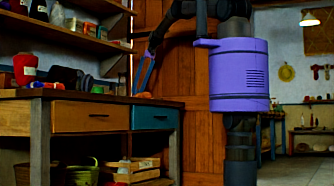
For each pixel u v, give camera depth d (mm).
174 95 3114
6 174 2123
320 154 7041
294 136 7268
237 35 1891
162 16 3226
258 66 1810
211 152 2922
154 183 2567
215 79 1857
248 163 1823
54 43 2531
